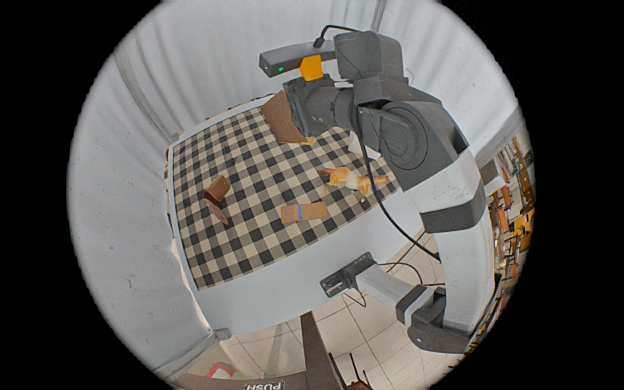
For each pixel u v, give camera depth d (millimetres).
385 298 206
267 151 625
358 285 300
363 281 281
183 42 269
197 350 173
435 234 92
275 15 354
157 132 524
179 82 427
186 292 360
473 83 217
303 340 397
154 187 443
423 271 1121
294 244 486
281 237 494
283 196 550
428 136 71
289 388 133
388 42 71
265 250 474
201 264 433
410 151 84
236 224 502
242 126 683
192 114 628
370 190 574
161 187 501
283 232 500
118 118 210
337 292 417
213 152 618
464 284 56
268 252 472
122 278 128
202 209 514
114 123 191
